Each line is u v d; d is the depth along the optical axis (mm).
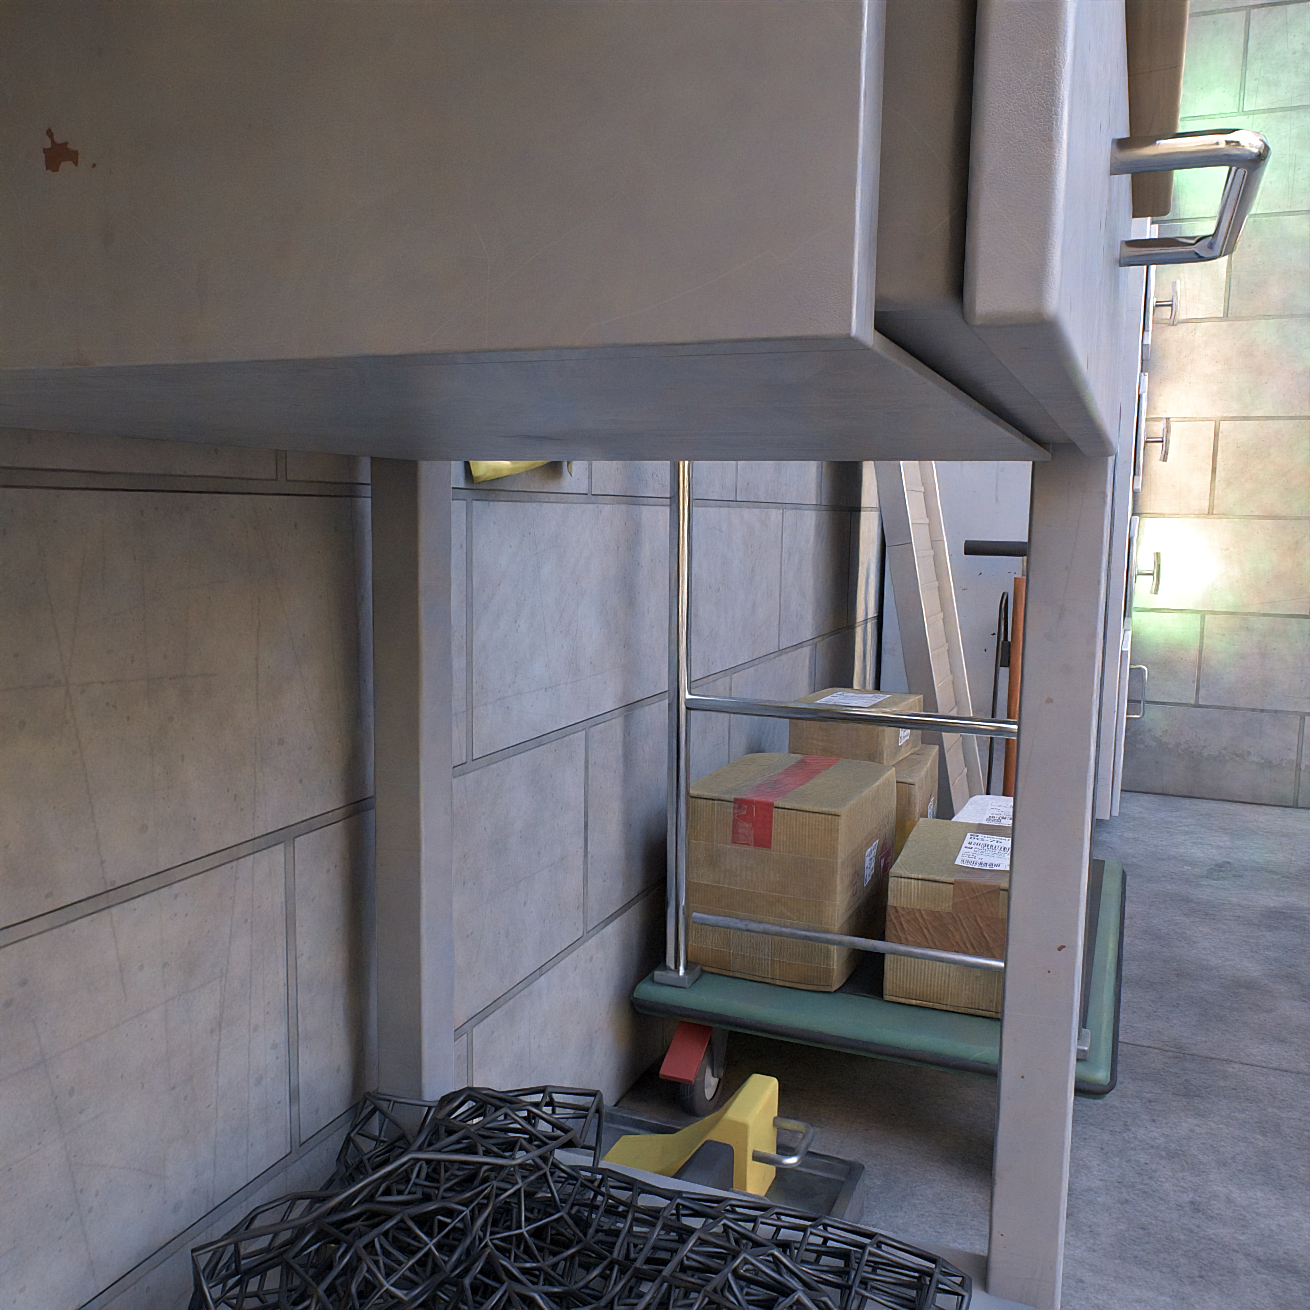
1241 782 2787
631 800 1304
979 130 194
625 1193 770
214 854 710
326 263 236
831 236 198
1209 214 2687
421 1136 677
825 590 2052
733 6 200
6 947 581
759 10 198
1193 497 2762
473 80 220
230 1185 741
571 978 1189
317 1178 823
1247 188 341
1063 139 190
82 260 260
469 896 992
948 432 418
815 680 2026
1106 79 281
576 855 1182
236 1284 612
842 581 2165
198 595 685
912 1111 1320
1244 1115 1324
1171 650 2815
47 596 590
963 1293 625
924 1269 635
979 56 193
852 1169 1111
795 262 200
